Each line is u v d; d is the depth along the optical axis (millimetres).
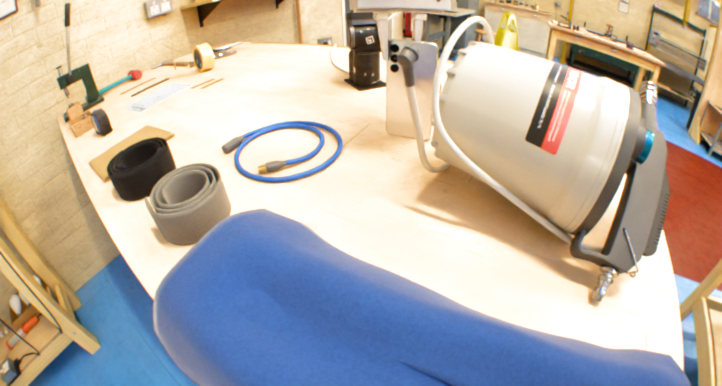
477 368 158
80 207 1050
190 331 176
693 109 2463
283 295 212
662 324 184
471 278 277
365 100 643
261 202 380
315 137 514
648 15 3388
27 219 779
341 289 203
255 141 512
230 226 245
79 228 1057
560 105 236
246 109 634
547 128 242
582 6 4212
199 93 762
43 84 740
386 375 169
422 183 404
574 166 229
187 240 311
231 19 1529
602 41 2445
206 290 201
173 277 207
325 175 424
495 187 295
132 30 1048
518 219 340
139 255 298
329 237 330
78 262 1065
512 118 263
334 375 170
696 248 1089
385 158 455
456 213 354
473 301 256
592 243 295
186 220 297
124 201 381
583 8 4222
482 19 312
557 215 265
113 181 360
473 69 289
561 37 2771
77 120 705
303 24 2054
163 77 992
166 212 293
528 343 155
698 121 2260
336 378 168
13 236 649
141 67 1168
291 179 411
